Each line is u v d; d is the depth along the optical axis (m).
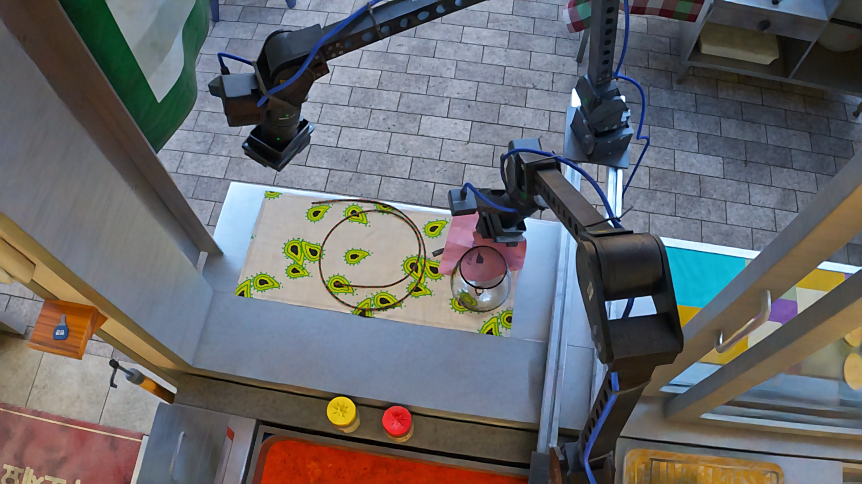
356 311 1.232
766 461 1.086
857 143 2.493
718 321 0.784
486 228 1.169
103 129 0.885
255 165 2.459
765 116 2.546
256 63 0.901
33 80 0.646
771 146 2.483
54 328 0.901
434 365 1.187
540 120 2.535
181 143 2.509
